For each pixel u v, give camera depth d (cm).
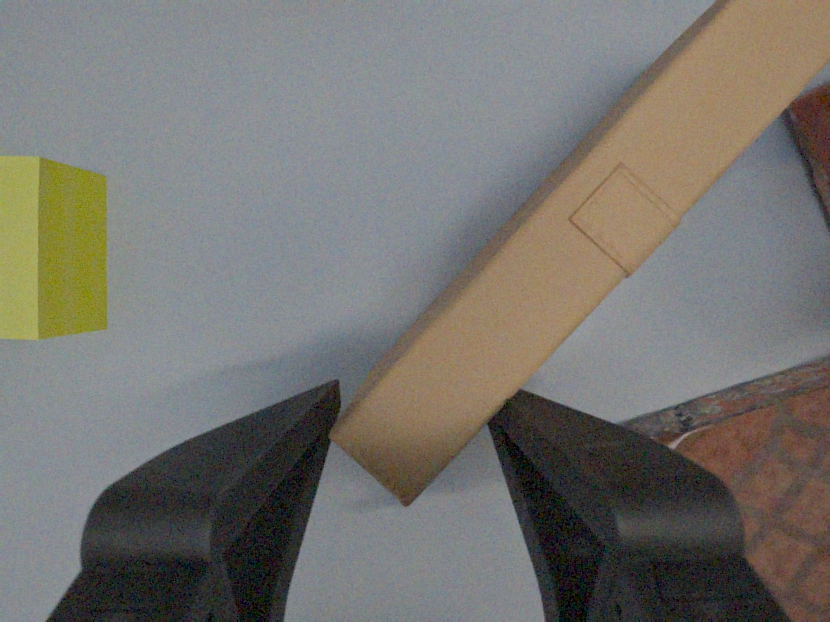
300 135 21.6
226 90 21.6
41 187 18.4
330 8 21.2
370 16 21.1
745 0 10.8
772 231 20.8
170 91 21.8
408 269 21.7
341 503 22.5
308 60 21.4
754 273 21.0
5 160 18.3
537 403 11.2
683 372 21.4
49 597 23.5
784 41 10.8
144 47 21.7
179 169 21.9
